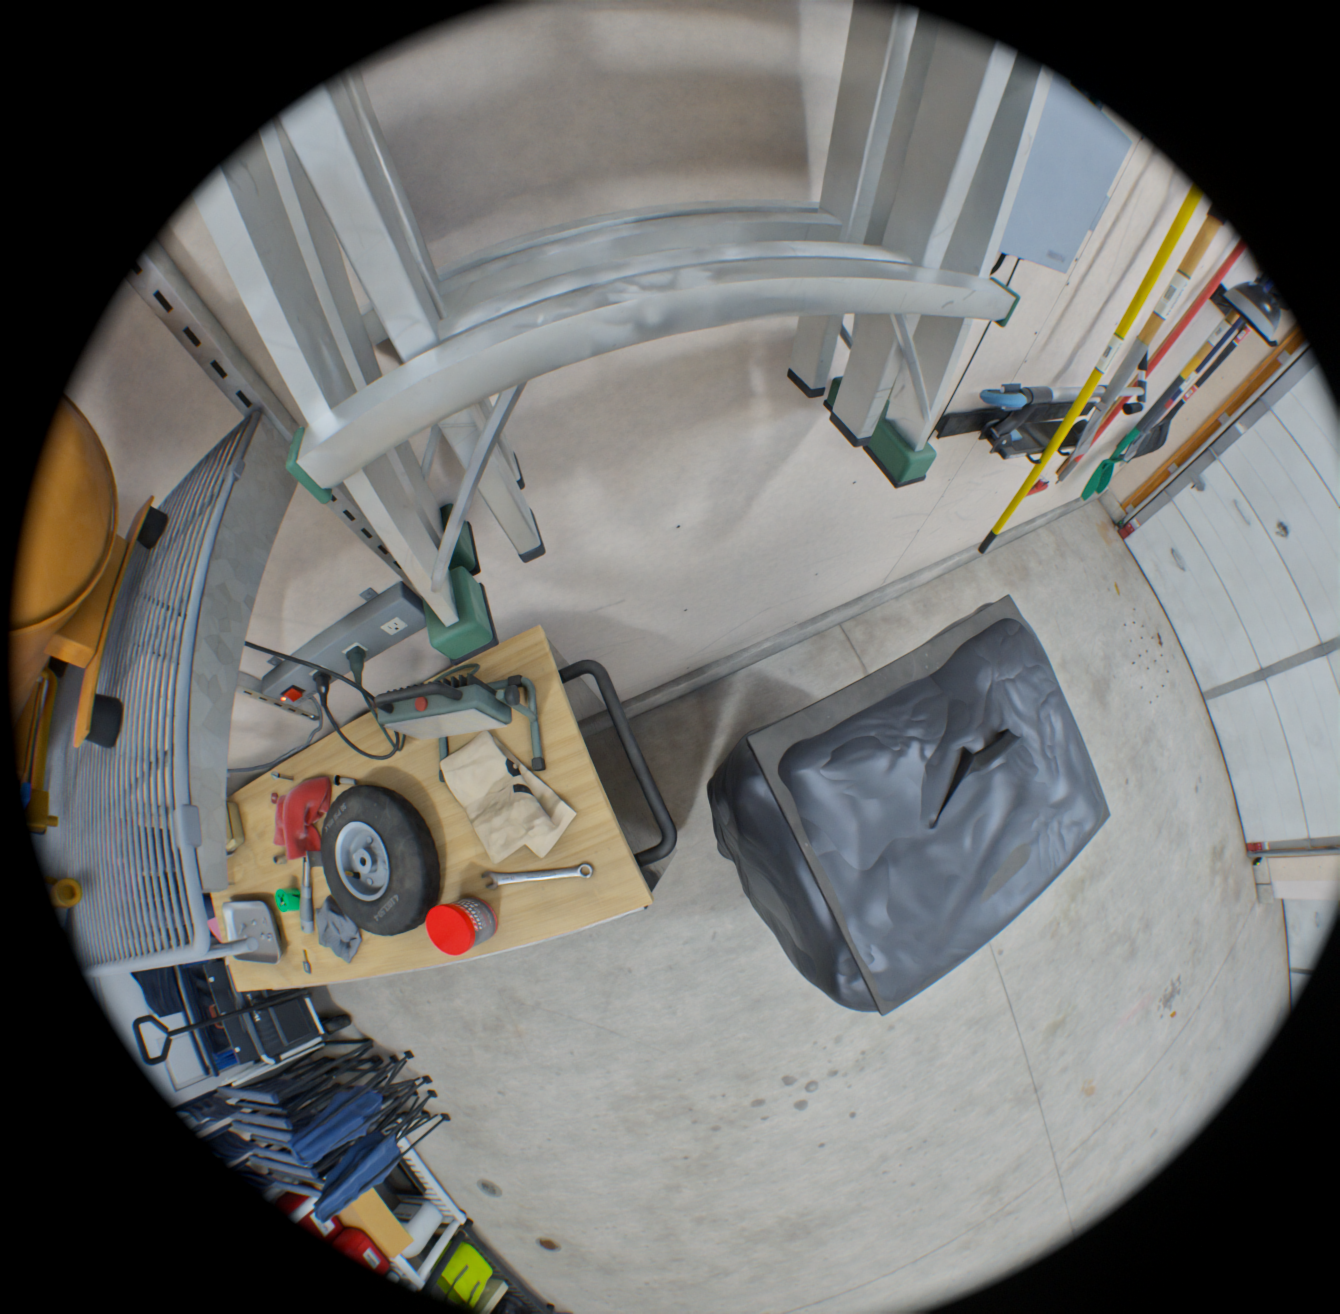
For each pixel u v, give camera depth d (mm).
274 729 597
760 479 707
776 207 229
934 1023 1147
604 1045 1170
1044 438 738
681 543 790
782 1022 1205
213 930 643
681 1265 633
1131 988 1020
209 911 538
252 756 613
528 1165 887
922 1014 1170
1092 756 1488
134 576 137
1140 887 1223
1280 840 857
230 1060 519
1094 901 1245
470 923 458
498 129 119
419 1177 721
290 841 490
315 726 680
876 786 527
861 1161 892
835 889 504
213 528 141
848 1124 989
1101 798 513
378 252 90
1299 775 768
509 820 555
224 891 485
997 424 695
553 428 440
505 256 190
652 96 127
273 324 83
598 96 118
